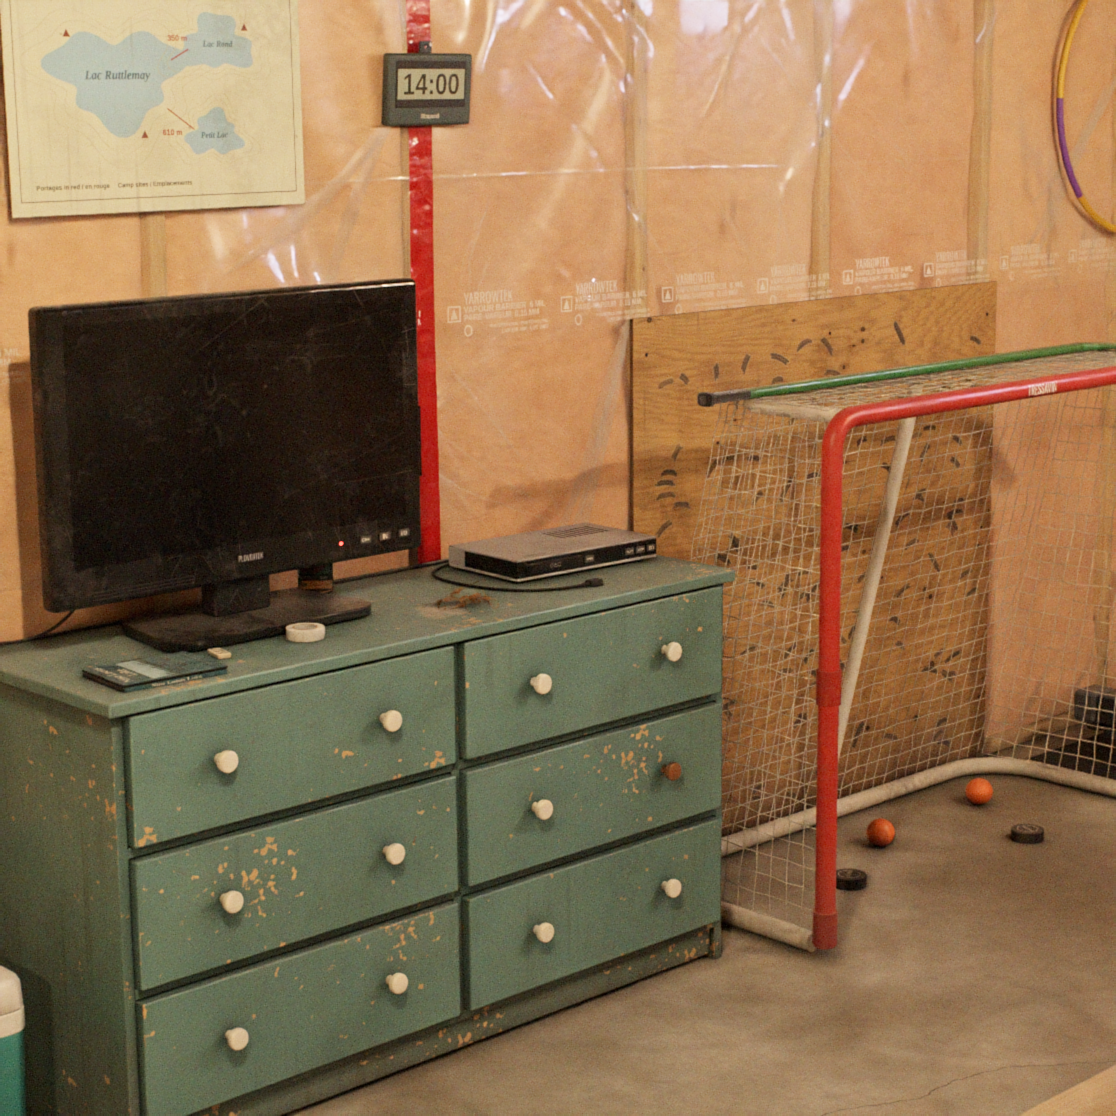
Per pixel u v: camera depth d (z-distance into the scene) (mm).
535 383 4760
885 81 5413
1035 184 5869
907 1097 4017
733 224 5122
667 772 4419
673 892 4471
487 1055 4207
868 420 4512
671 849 4496
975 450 5832
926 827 5485
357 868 3942
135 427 3829
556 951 4311
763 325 5211
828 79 5272
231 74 4116
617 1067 4151
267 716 3763
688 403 5074
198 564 3955
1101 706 5969
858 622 5339
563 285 4788
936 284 5640
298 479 4079
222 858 3739
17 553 3985
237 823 3773
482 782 4119
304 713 3816
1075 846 5338
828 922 4639
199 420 3916
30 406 3983
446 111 4464
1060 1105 2921
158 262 4095
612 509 4975
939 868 5195
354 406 4144
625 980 4500
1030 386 4868
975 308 5751
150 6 3983
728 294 5158
